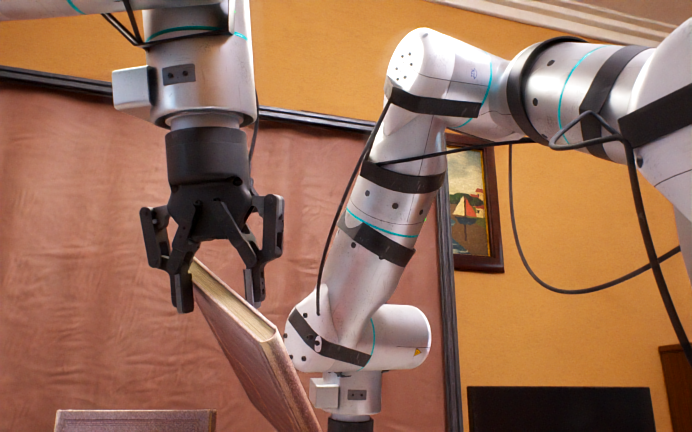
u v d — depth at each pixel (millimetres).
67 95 1460
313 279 1539
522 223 2465
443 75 645
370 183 727
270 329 489
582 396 1986
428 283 1625
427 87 646
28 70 1400
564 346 2356
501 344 2268
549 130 573
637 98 365
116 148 1467
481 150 2492
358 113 2363
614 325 2465
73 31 2081
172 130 533
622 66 490
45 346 1295
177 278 540
